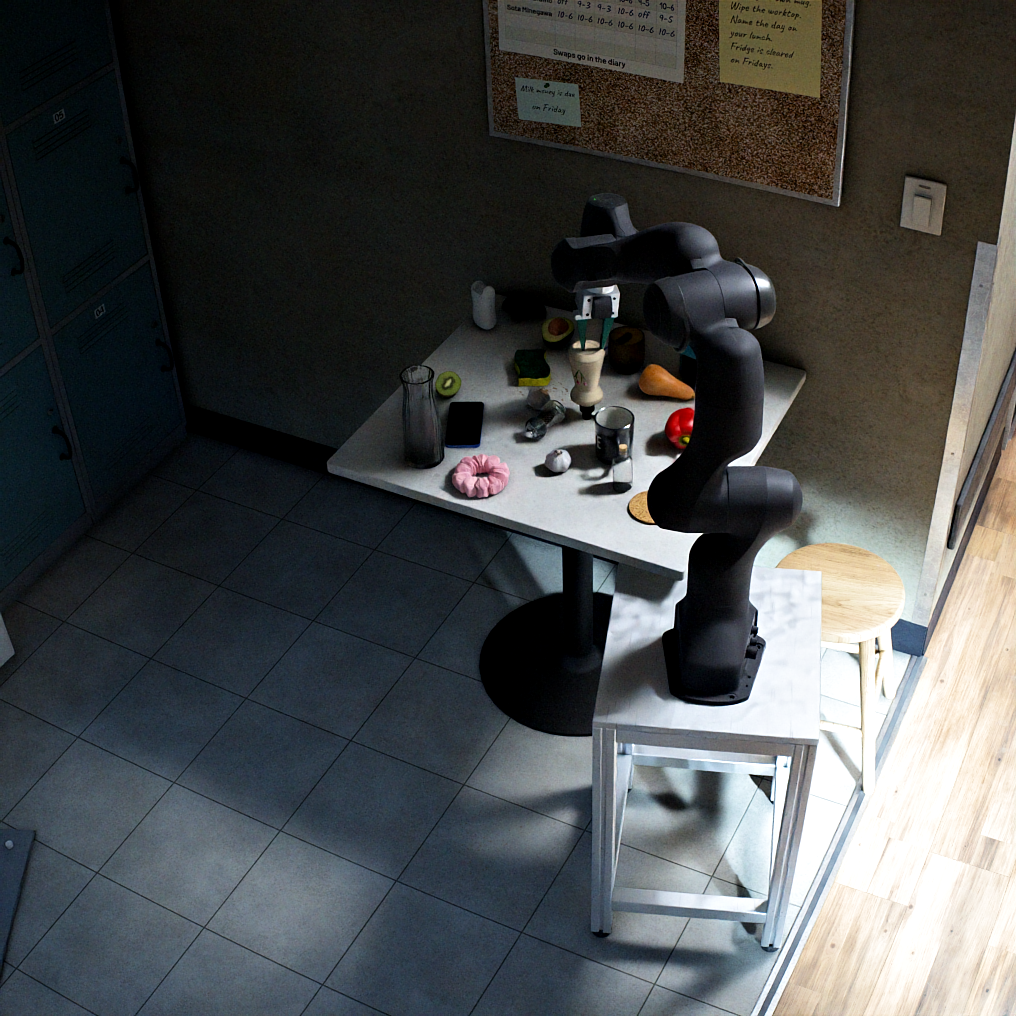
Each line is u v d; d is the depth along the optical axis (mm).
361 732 3365
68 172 3475
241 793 3231
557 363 3187
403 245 3484
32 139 3320
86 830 3153
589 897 2978
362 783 3245
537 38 2933
